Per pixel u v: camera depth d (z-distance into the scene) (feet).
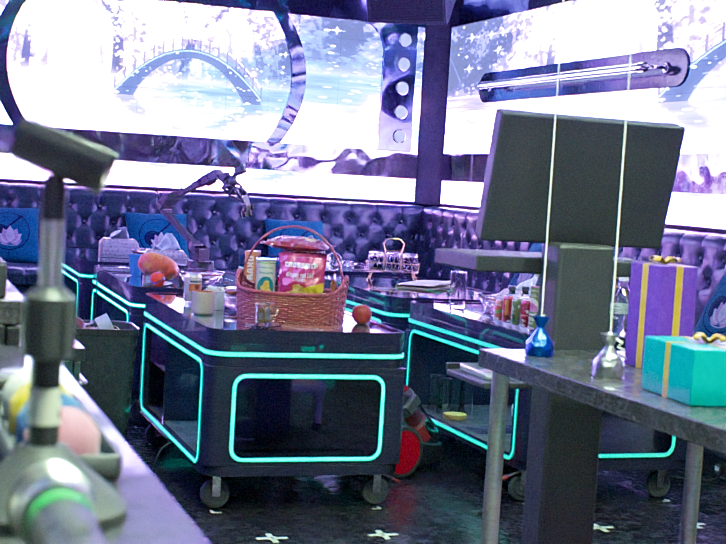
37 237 29.711
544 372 8.908
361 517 14.509
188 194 31.439
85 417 3.497
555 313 10.385
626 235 10.763
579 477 10.556
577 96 26.966
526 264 10.618
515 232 10.444
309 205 32.325
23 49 30.338
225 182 20.228
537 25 28.753
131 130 31.287
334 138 32.927
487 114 31.004
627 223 10.730
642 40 24.693
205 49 31.703
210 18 31.682
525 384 10.702
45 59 30.515
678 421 7.391
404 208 33.170
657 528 14.800
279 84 32.362
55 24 30.525
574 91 26.955
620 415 7.973
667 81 23.727
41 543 2.338
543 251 10.589
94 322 17.167
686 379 7.752
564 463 10.502
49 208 2.995
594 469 10.595
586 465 10.568
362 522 14.297
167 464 16.541
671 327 9.251
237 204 31.736
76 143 2.947
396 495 15.639
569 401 10.472
